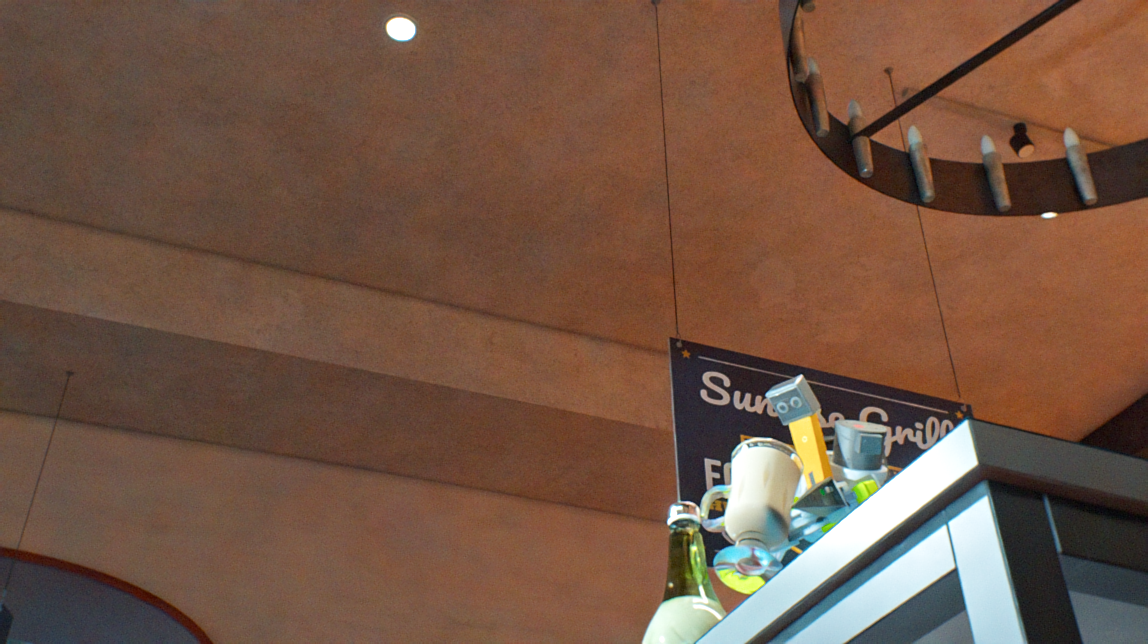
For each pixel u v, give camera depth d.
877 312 6.133
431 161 5.298
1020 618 0.658
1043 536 0.695
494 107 5.056
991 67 4.916
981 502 0.702
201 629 5.668
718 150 5.252
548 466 6.393
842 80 4.955
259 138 5.196
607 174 5.362
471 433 6.142
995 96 5.034
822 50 4.836
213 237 5.683
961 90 5.006
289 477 6.240
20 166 5.335
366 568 6.118
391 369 5.760
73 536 5.733
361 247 5.737
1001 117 5.095
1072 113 5.113
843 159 3.053
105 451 5.997
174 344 5.548
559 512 6.671
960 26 4.757
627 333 6.264
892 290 5.998
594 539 6.656
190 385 5.798
